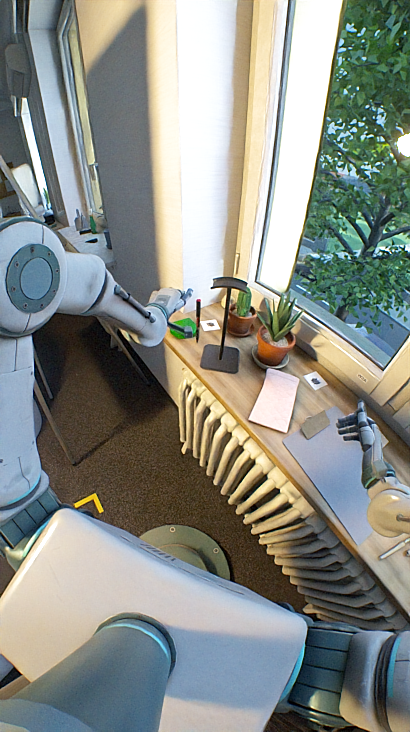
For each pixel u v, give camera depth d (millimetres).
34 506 236
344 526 420
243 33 234
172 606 145
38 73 848
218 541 1103
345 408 617
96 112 619
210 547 1047
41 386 1782
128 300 305
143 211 776
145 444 1467
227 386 677
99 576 159
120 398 1691
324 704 90
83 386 1770
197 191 576
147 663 79
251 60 292
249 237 701
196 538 1078
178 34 214
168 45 244
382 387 538
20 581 148
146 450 1441
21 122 2324
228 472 1031
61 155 1521
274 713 456
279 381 644
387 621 360
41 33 615
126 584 156
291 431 581
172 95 347
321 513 456
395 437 546
